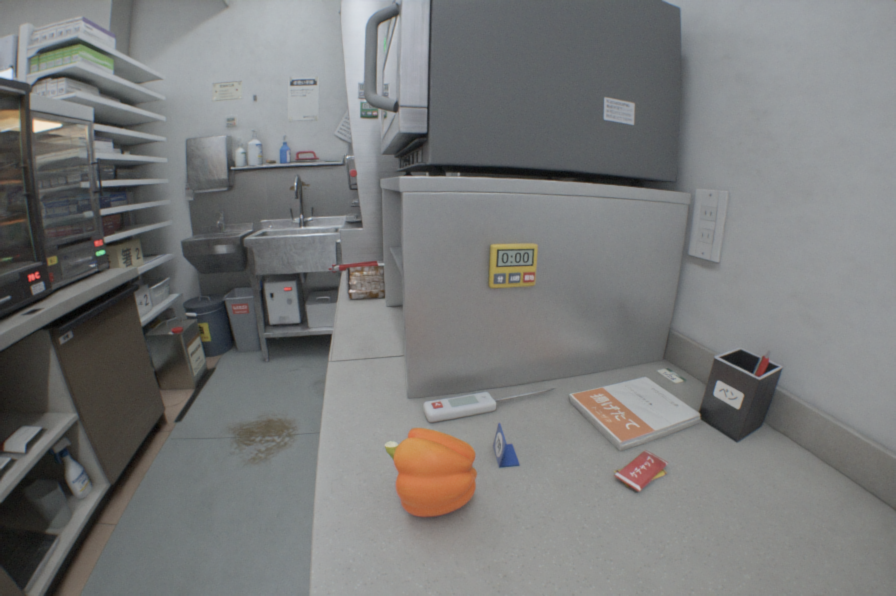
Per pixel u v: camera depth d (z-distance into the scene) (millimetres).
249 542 996
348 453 427
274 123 2211
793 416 413
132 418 1210
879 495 276
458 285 521
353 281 1181
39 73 946
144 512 1004
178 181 2127
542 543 309
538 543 309
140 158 1633
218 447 1422
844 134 326
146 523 962
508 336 566
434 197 477
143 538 901
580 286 575
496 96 478
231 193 2260
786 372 439
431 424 493
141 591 724
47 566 605
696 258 608
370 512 341
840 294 358
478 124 483
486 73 465
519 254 515
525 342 577
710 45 500
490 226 509
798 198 407
